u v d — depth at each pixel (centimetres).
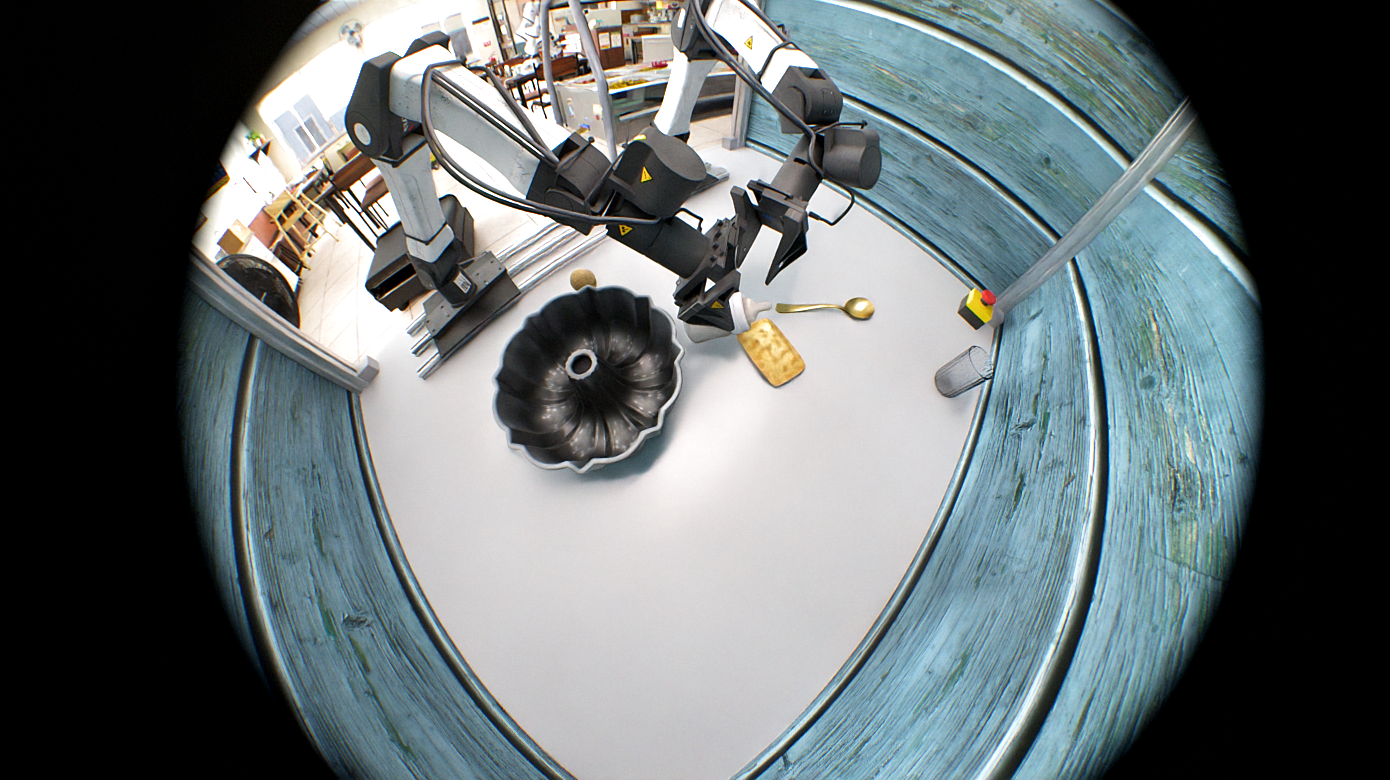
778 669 27.7
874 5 29.2
